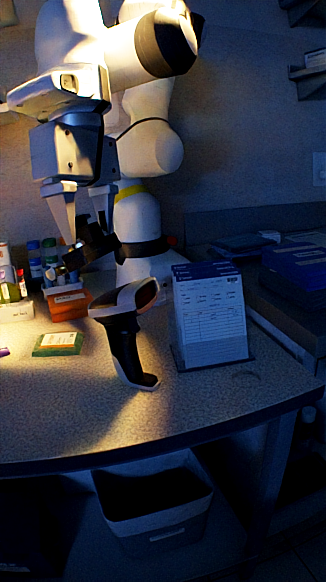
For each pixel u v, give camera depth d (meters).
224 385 0.516
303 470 1.049
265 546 0.887
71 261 0.364
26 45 0.827
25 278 1.018
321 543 0.844
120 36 0.383
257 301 0.734
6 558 0.540
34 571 0.599
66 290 0.880
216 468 1.144
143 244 0.797
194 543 0.763
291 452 1.176
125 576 0.655
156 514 0.637
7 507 0.699
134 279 0.818
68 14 0.326
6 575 0.589
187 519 0.690
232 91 1.046
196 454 1.122
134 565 0.693
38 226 0.991
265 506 0.605
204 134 1.061
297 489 0.984
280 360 0.564
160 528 0.670
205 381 0.530
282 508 0.908
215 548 0.739
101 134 0.382
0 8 0.650
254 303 0.748
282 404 0.466
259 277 0.791
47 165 0.326
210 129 1.062
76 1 0.328
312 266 0.636
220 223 1.140
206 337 0.564
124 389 0.522
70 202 0.350
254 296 0.744
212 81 1.019
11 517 0.668
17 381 0.540
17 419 0.448
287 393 0.479
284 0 0.957
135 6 0.511
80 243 0.367
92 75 0.345
